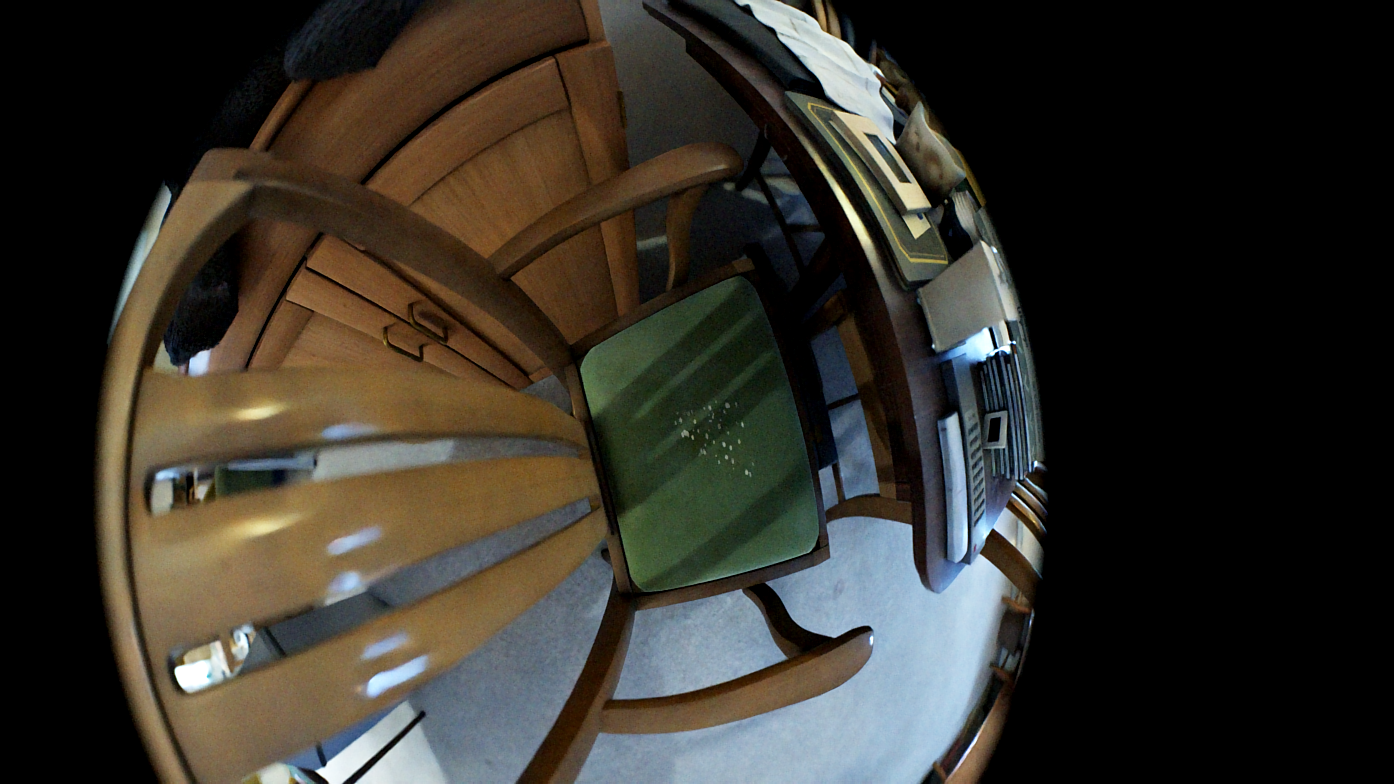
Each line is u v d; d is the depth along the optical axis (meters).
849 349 0.422
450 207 0.280
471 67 0.133
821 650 0.230
